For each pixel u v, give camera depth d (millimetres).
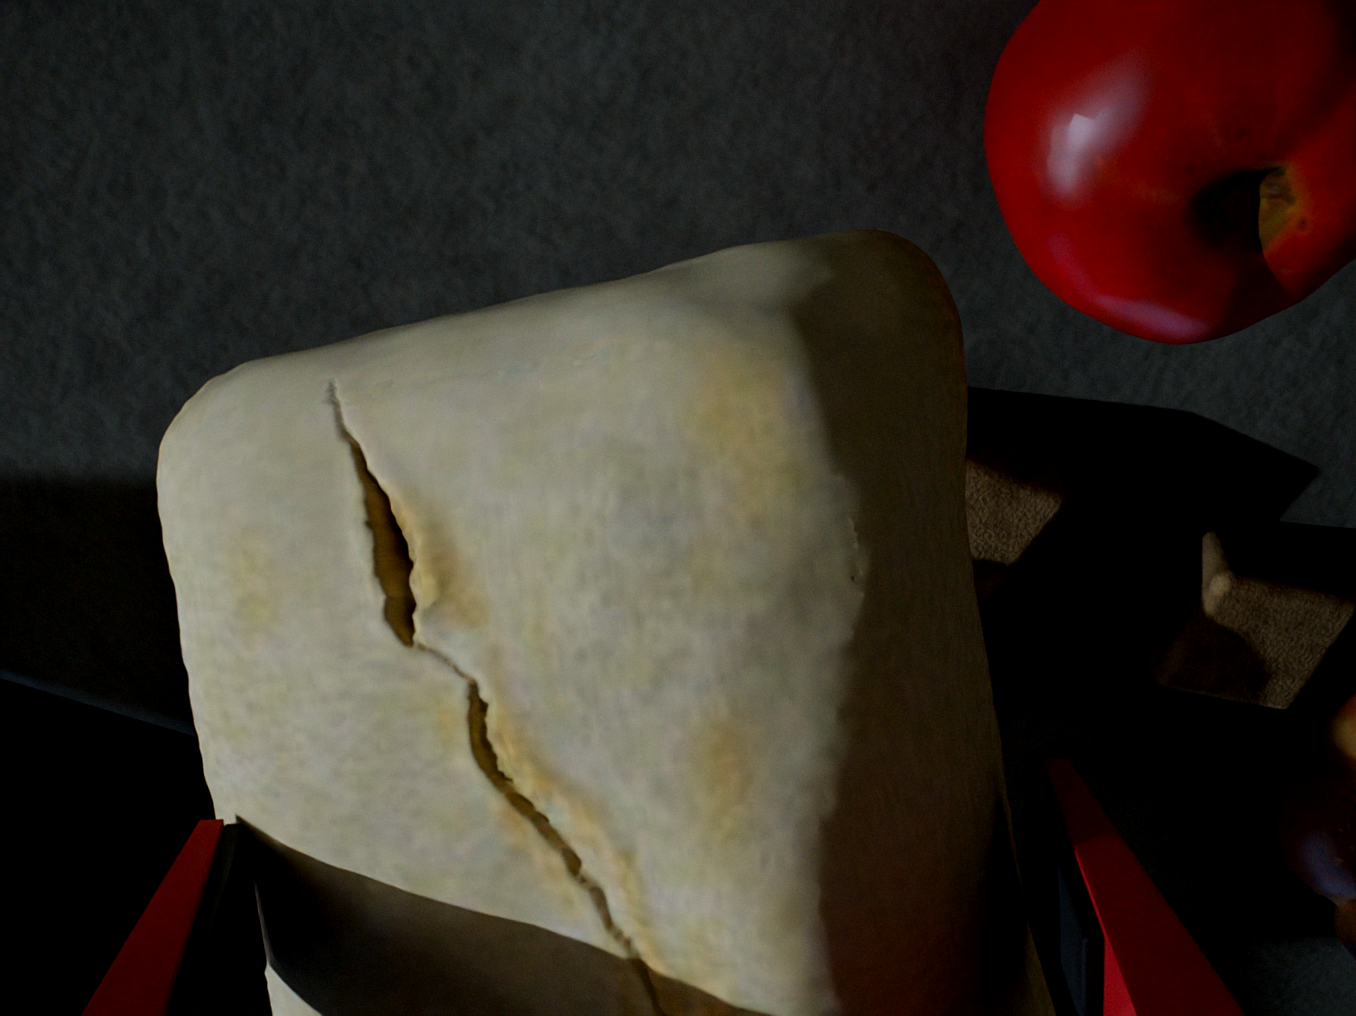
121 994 196
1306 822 444
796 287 210
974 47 346
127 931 1804
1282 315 387
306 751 217
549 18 335
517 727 206
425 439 212
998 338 383
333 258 358
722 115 349
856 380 206
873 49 344
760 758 200
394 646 211
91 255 353
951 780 211
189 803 1716
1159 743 455
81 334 362
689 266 218
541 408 208
